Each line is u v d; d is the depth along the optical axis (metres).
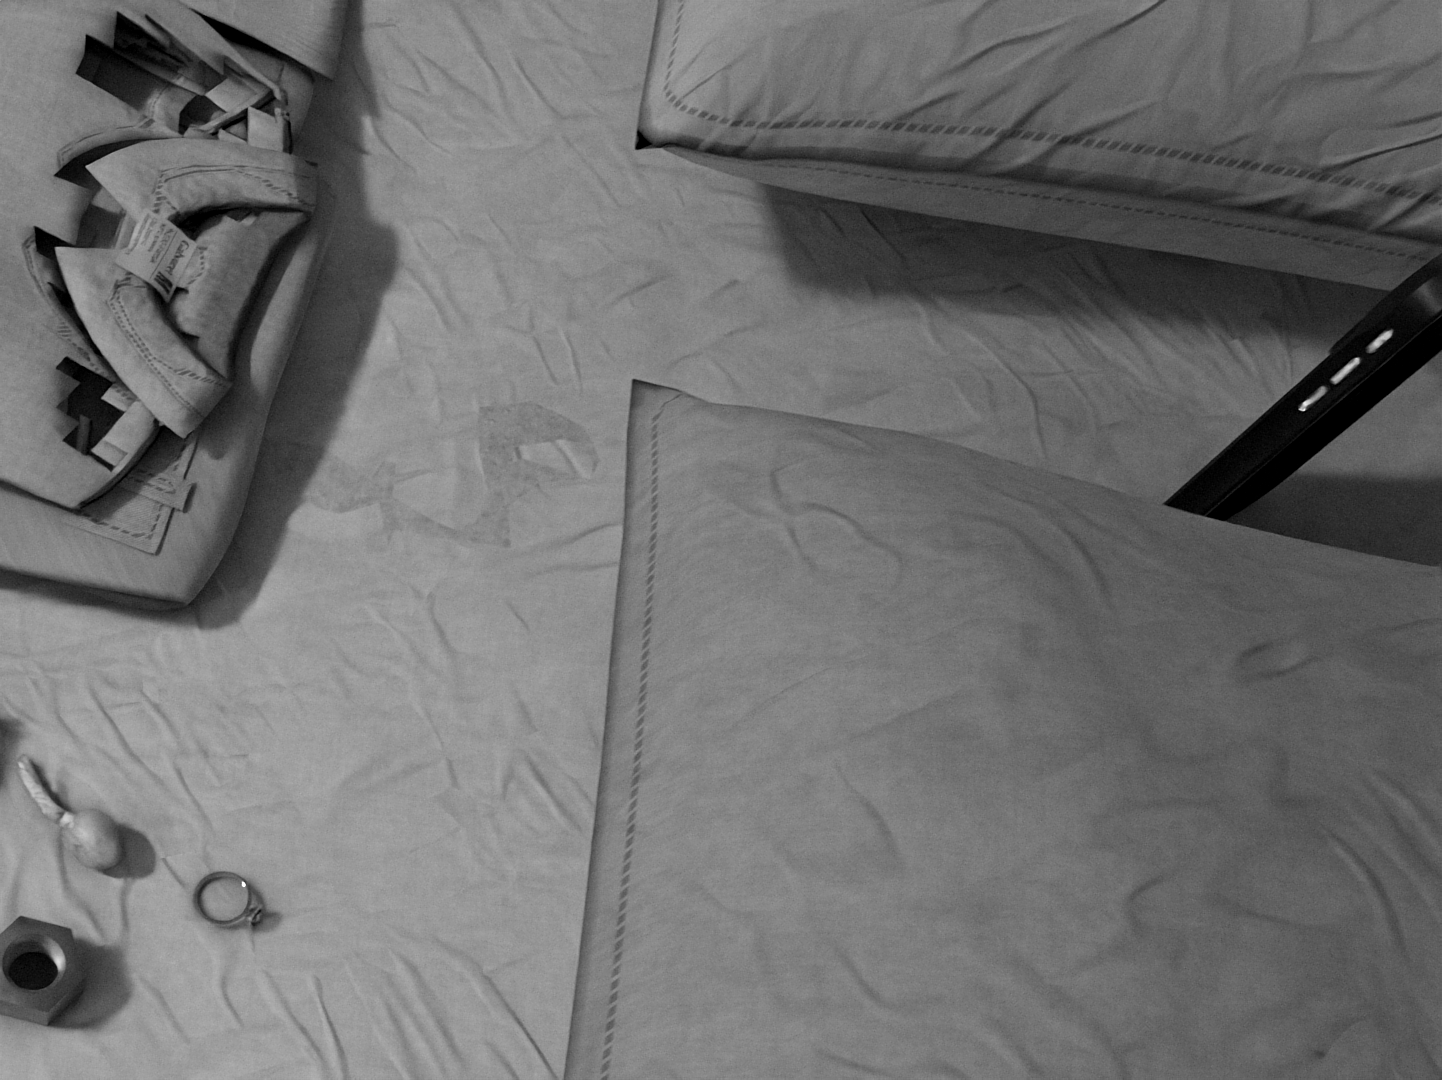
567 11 0.707
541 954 0.569
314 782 0.582
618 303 0.659
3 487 0.581
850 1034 0.402
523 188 0.674
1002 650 0.436
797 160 0.592
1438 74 0.558
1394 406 0.671
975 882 0.407
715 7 0.575
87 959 0.556
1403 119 0.569
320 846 0.576
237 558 0.609
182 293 0.606
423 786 0.586
